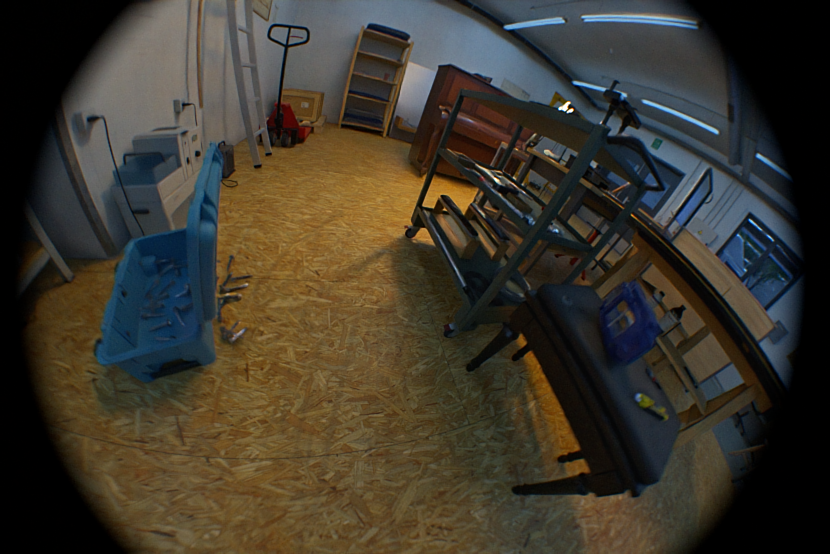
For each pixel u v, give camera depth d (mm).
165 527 197
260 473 407
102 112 322
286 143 1999
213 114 1218
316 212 1303
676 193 2628
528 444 676
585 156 389
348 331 818
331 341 766
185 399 442
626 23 1107
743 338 327
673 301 1494
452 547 389
